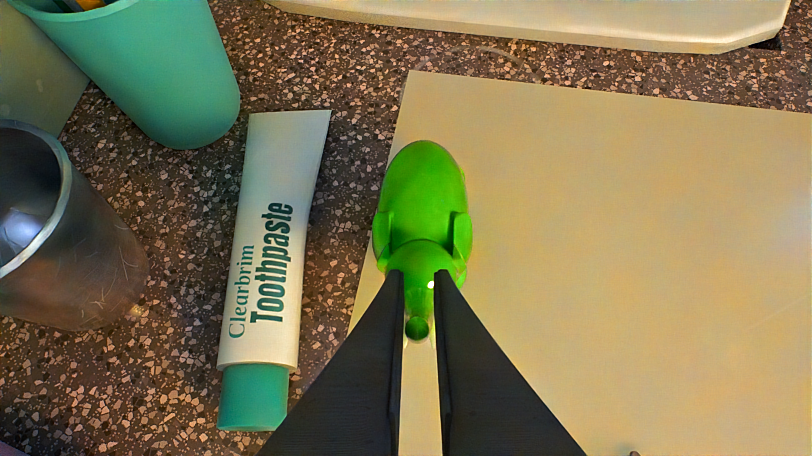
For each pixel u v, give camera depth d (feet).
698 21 0.984
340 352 0.386
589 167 0.897
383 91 1.003
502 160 0.913
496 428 0.301
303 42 1.071
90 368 0.796
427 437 0.722
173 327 0.818
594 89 0.977
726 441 0.700
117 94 0.809
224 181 0.932
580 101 0.960
